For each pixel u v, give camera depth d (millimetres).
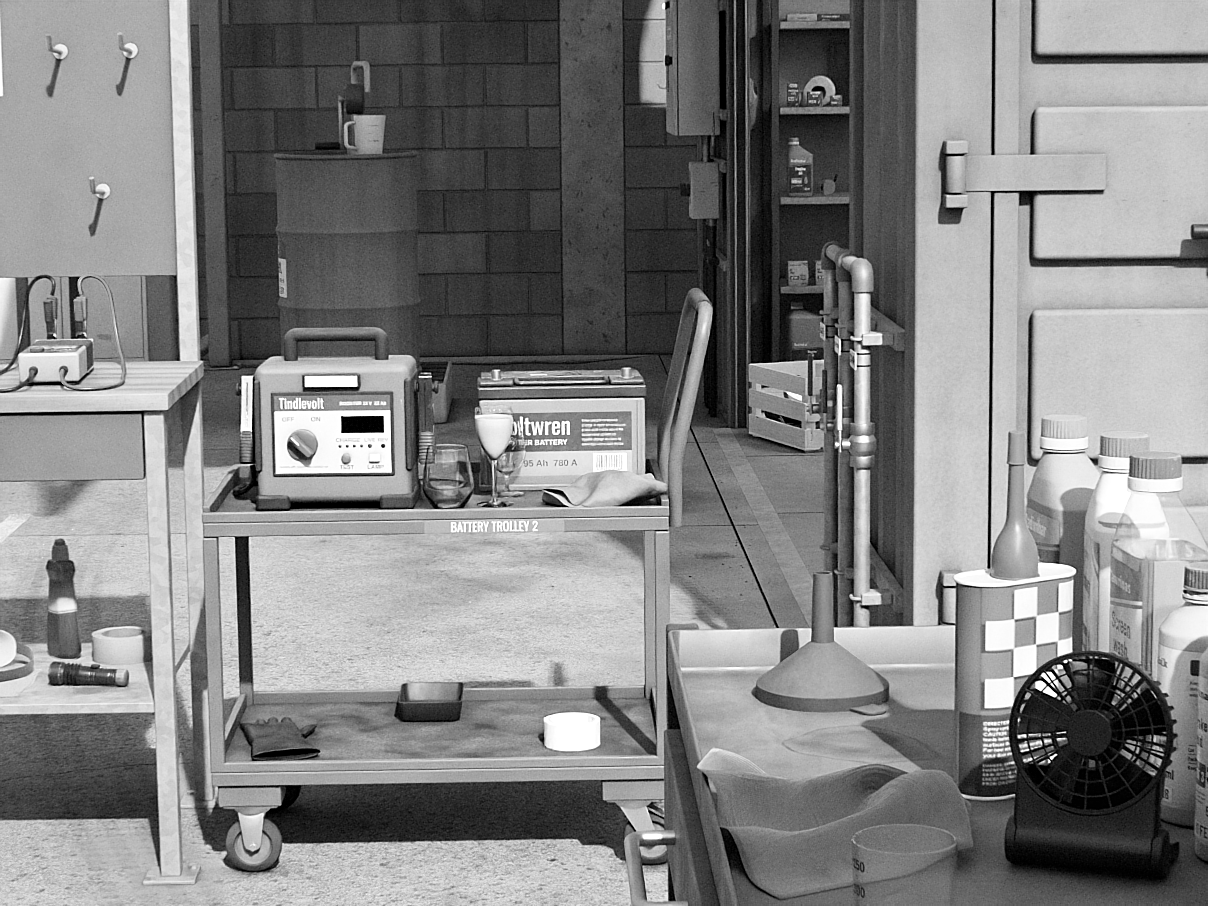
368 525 4566
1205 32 5180
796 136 11132
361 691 5104
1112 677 1791
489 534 8046
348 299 10568
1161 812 1788
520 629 6693
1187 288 5279
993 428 5275
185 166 4960
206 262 12441
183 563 7629
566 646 6493
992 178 5197
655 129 12752
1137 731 1783
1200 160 5215
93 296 12391
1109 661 1810
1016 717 1820
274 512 4559
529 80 12703
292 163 10566
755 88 10409
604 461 4831
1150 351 5267
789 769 2081
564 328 12878
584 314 12870
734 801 1890
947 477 5282
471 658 6373
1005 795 1988
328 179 10502
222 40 12363
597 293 12858
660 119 12746
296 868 4717
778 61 10634
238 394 4686
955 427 5268
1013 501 1985
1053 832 1801
